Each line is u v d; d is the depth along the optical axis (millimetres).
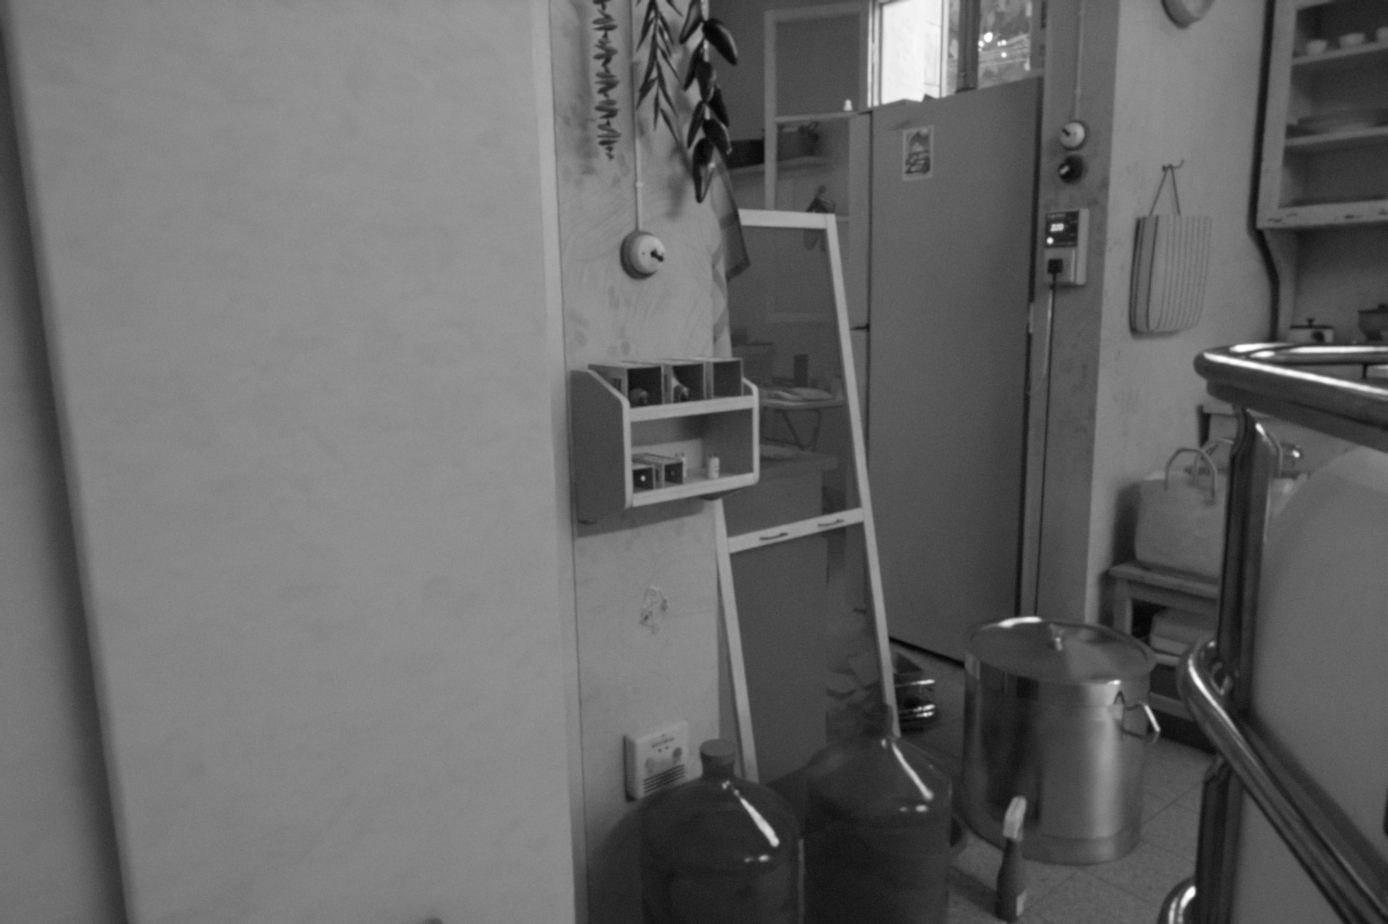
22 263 179
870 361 3221
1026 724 2016
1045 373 2625
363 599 216
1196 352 2843
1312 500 594
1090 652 2086
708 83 1488
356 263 206
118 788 189
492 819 247
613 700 1631
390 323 213
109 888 202
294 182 196
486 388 230
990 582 2951
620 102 1488
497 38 221
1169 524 2482
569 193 1452
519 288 233
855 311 3246
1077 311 2528
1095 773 1995
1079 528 2603
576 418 1499
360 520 214
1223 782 629
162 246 182
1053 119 2514
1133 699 1991
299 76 194
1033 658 2071
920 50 4567
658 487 1492
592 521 1500
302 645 209
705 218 1622
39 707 190
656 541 1645
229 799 202
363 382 210
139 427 183
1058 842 2028
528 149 230
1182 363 2795
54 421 185
